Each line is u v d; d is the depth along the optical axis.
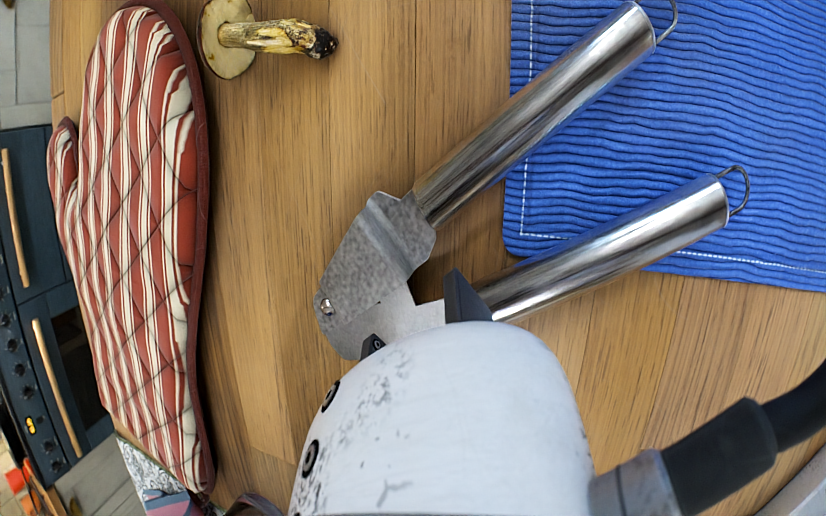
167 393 0.204
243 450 0.232
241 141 0.169
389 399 0.056
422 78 0.137
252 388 0.210
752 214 0.106
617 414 0.146
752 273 0.111
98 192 0.179
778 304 0.110
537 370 0.055
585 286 0.117
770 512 0.122
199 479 0.230
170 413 0.208
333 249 0.168
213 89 0.167
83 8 0.187
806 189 0.094
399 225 0.139
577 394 0.149
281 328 0.190
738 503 0.134
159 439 0.228
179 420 0.210
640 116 0.114
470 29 0.127
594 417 0.149
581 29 0.113
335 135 0.153
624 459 0.150
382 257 0.131
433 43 0.132
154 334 0.193
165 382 0.202
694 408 0.133
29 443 0.772
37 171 0.809
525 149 0.114
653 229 0.106
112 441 1.146
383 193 0.138
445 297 0.087
